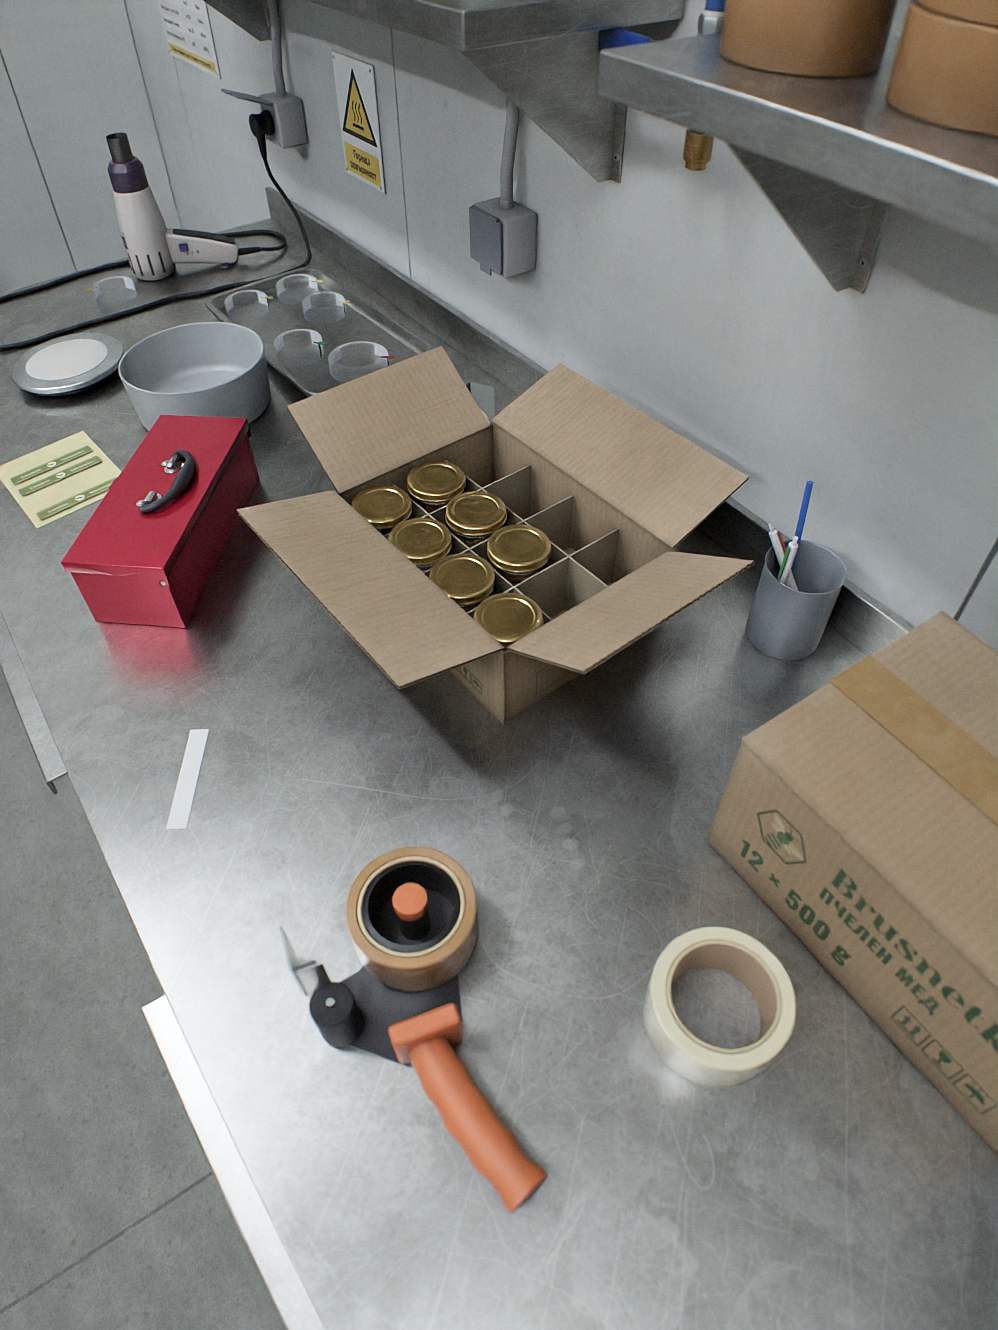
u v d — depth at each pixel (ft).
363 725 2.648
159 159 6.908
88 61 6.155
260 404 3.791
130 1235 4.069
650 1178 1.810
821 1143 1.851
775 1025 1.880
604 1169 1.823
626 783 2.504
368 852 2.352
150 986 4.935
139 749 2.584
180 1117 4.453
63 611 2.987
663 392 3.191
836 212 2.080
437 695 2.728
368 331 4.329
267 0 4.147
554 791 2.486
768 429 2.839
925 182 1.289
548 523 2.988
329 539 2.643
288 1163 1.828
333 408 2.957
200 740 2.605
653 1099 1.921
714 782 2.505
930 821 1.840
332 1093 1.929
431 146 3.691
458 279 4.016
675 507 2.755
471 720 2.661
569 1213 1.765
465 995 2.085
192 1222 4.117
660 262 2.893
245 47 4.746
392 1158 1.838
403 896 2.047
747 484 3.043
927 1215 1.747
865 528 2.685
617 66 1.683
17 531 3.289
